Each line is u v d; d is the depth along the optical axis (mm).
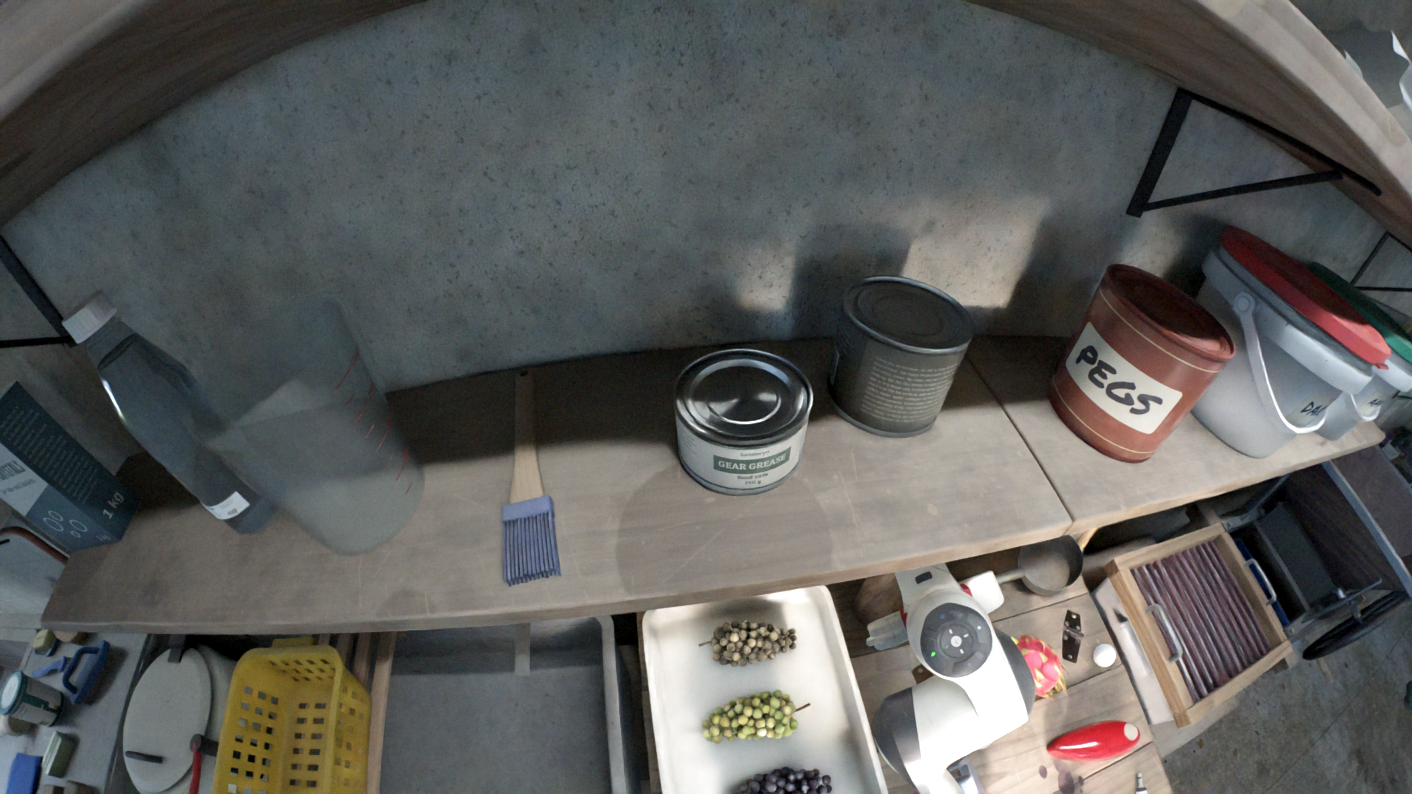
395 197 263
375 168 242
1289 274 288
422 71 204
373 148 231
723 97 262
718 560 293
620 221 323
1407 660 1225
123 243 189
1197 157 296
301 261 272
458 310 349
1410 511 584
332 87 189
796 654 745
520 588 276
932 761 421
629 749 726
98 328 137
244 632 249
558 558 287
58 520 213
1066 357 374
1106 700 675
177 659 528
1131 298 300
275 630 251
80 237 164
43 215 133
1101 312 317
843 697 697
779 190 323
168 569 254
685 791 610
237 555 271
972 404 390
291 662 511
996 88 264
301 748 509
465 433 355
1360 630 584
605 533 303
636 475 332
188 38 59
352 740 491
